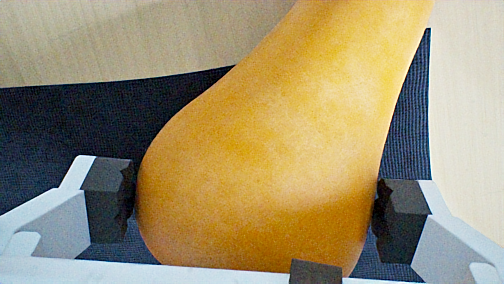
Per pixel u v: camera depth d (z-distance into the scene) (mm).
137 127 185
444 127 171
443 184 179
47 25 176
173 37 172
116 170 131
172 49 173
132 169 140
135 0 169
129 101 182
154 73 177
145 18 170
